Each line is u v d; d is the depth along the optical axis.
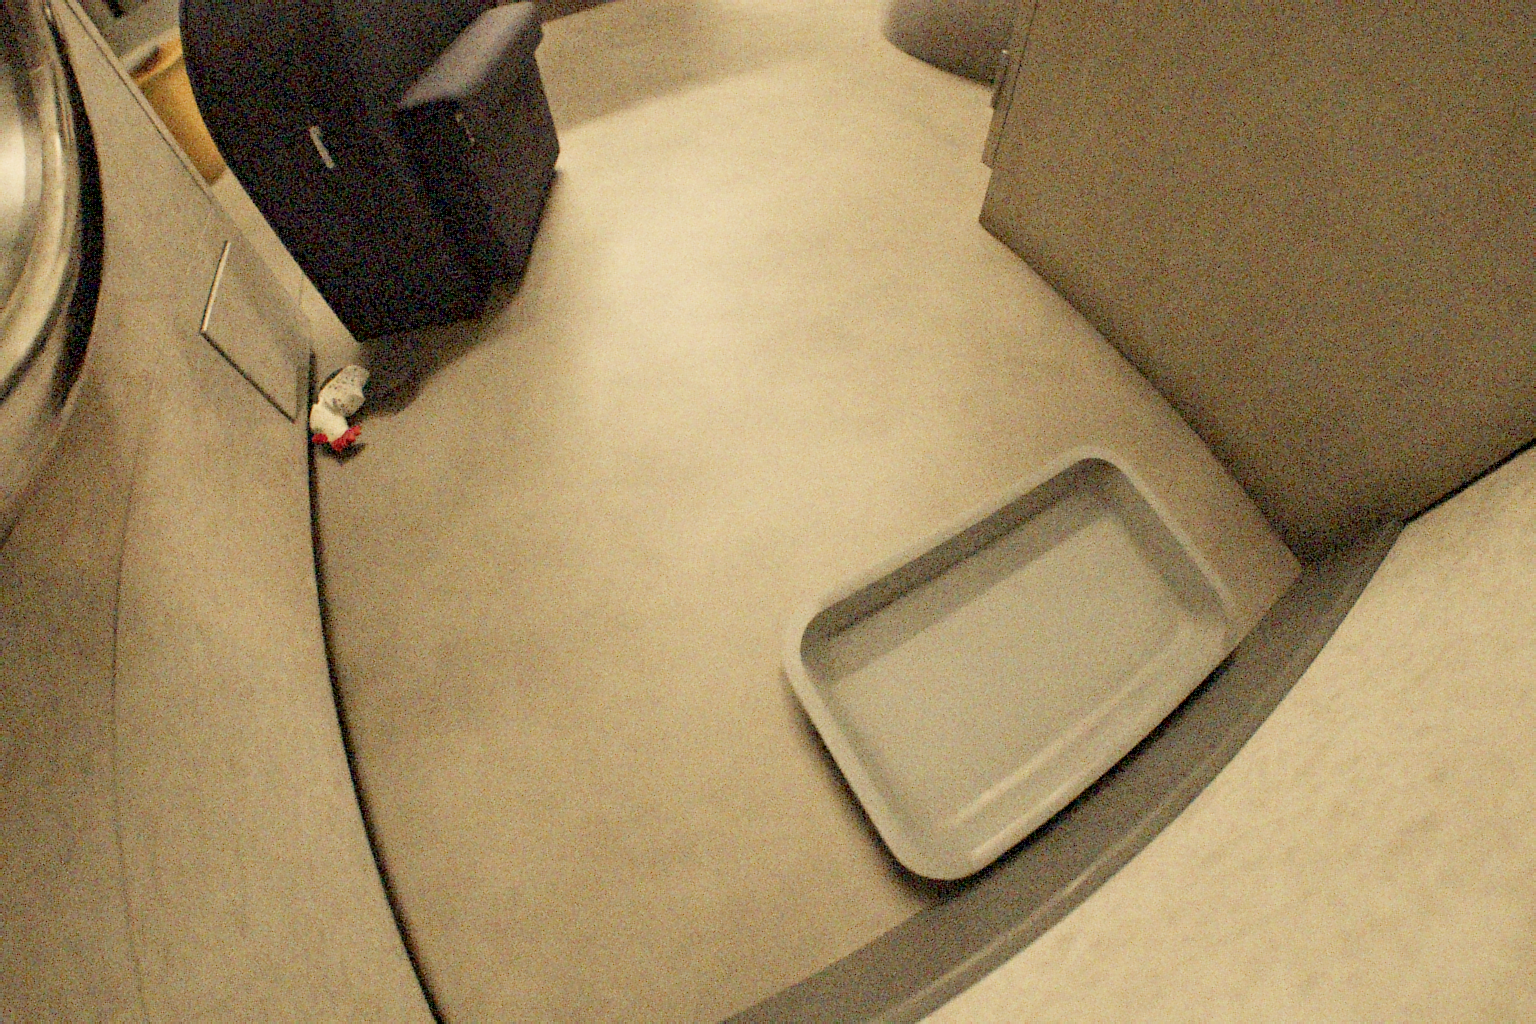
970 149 0.668
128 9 0.824
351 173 0.329
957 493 0.415
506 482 0.411
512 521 0.395
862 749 0.317
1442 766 0.106
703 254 0.540
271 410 0.352
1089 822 0.256
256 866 0.173
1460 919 0.064
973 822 0.297
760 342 0.482
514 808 0.301
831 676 0.346
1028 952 0.187
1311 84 0.231
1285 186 0.282
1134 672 0.347
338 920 0.201
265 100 0.263
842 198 0.594
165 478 0.215
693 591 0.375
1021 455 0.433
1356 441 0.310
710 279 0.521
